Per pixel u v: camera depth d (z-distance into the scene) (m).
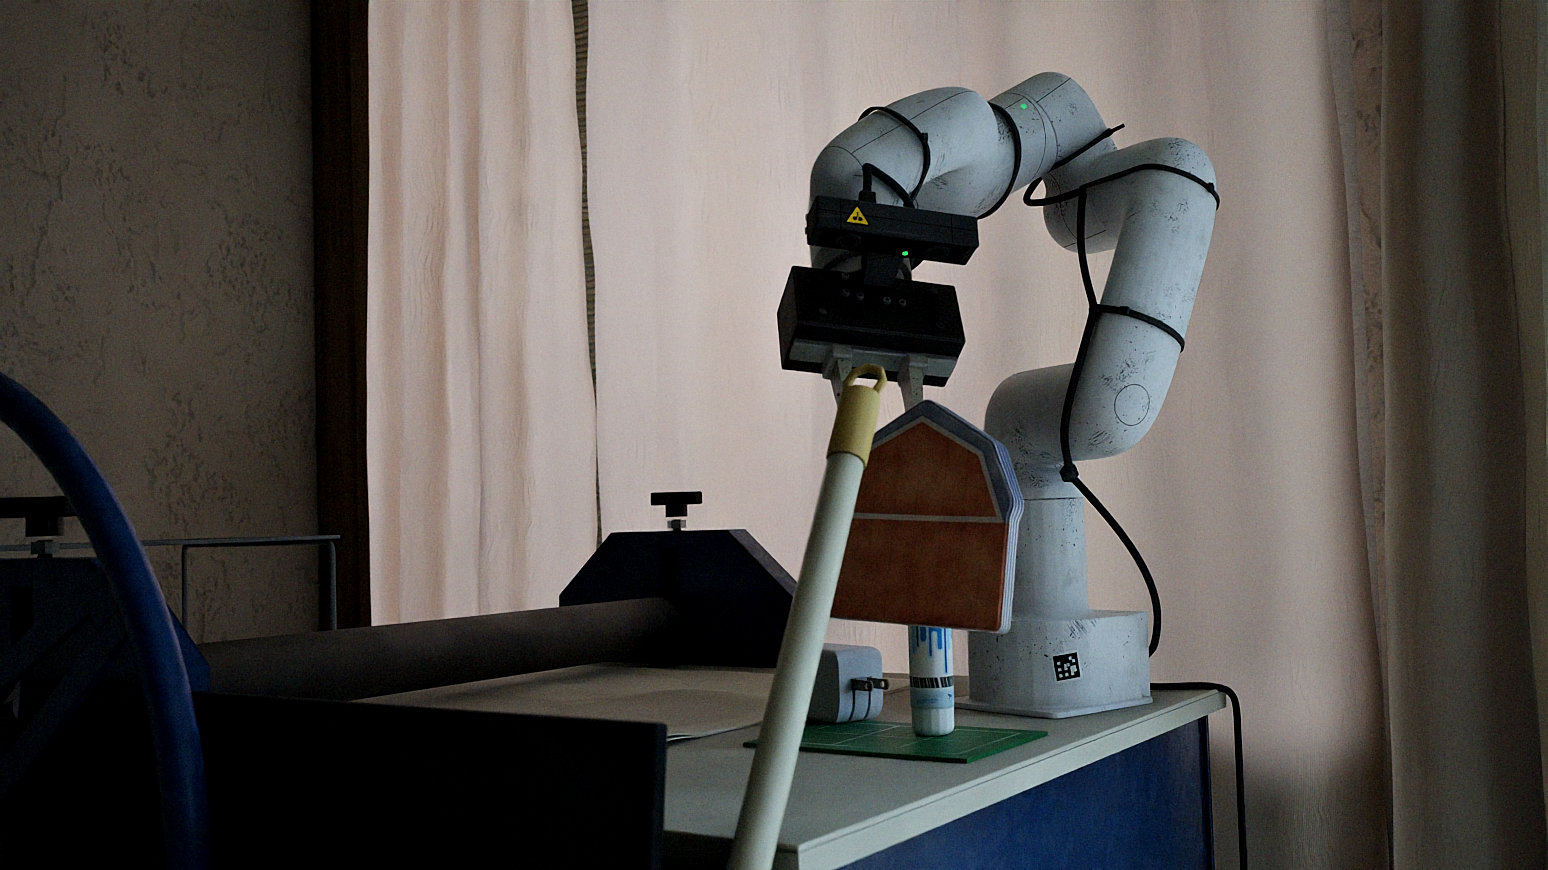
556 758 0.769
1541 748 1.374
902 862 0.888
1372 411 1.512
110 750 0.984
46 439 0.899
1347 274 1.461
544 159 2.075
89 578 0.884
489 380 2.033
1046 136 1.241
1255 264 1.467
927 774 0.943
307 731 0.878
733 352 1.857
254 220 2.335
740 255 1.870
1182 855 1.299
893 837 0.833
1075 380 1.147
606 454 1.990
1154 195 1.174
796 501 1.857
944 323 1.114
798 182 1.868
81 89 2.102
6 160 2.006
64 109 2.079
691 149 1.857
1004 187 1.233
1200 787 1.348
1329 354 1.452
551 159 2.027
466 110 2.119
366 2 2.355
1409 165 1.463
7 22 2.018
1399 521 1.434
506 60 2.068
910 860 0.896
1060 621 1.196
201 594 2.222
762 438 1.864
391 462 2.189
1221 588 1.519
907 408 1.091
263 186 2.351
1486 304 1.385
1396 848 1.383
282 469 2.355
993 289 1.621
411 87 2.150
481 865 0.788
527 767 0.779
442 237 2.163
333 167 2.402
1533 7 1.418
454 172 2.128
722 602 1.668
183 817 0.819
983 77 1.646
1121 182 1.209
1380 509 1.506
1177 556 1.585
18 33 2.030
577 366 2.012
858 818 0.814
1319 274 1.454
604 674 1.581
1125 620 1.232
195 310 2.237
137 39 2.181
